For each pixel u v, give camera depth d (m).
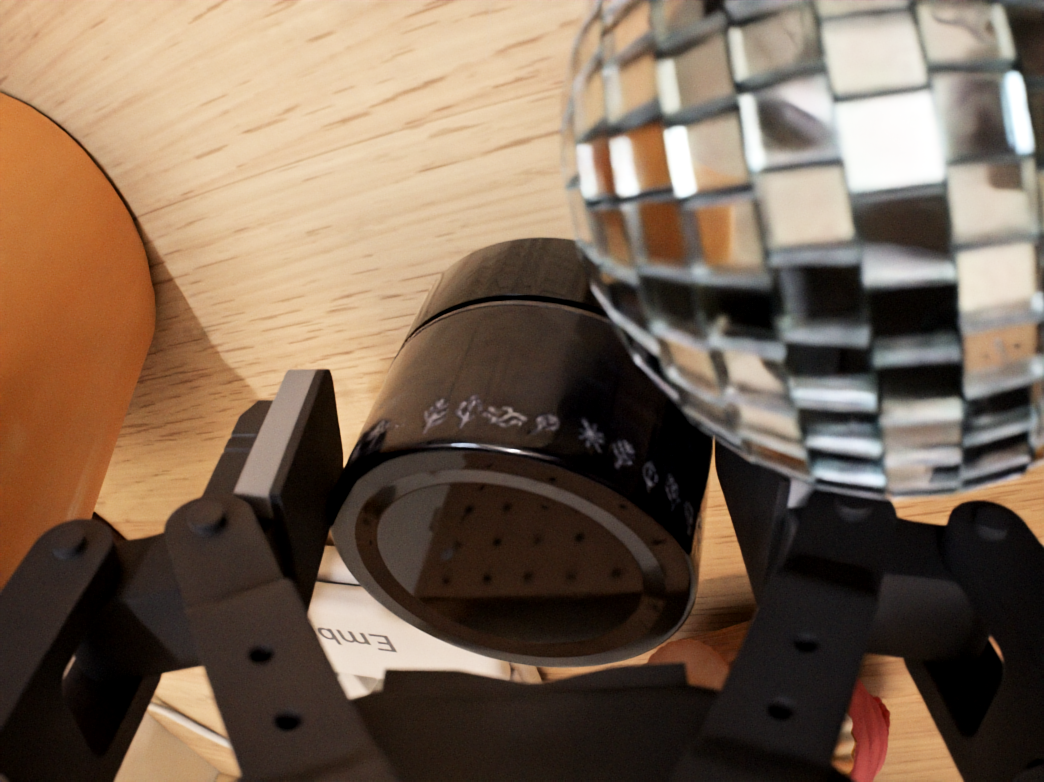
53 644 0.084
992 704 0.085
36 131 0.151
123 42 0.143
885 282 0.060
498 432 0.119
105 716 0.098
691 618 0.222
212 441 0.218
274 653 0.078
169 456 0.229
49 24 0.143
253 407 0.138
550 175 0.144
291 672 0.076
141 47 0.143
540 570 0.135
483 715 0.079
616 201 0.080
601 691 0.083
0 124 0.145
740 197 0.065
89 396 0.149
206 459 0.225
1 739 0.072
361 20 0.132
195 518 0.102
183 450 0.225
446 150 0.145
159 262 0.179
